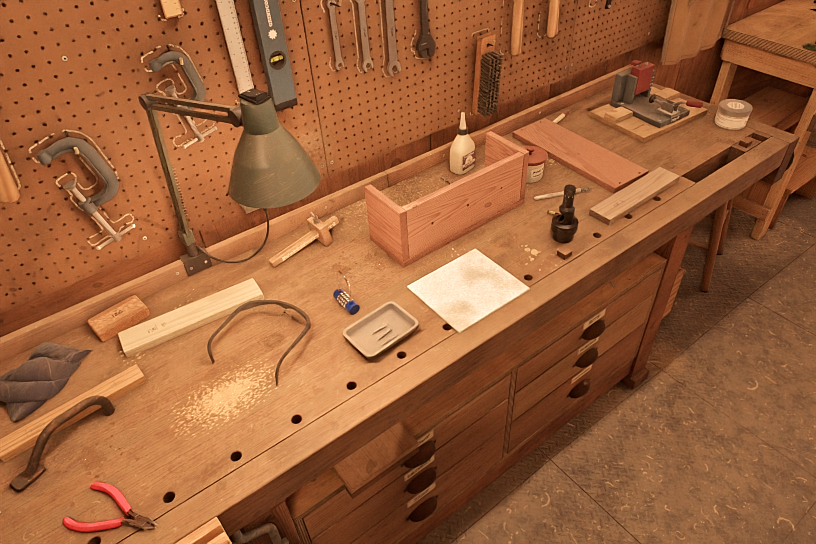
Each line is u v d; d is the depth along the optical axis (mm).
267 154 838
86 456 1031
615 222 1472
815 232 2777
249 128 829
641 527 1769
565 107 1947
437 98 1622
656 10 2044
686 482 1870
